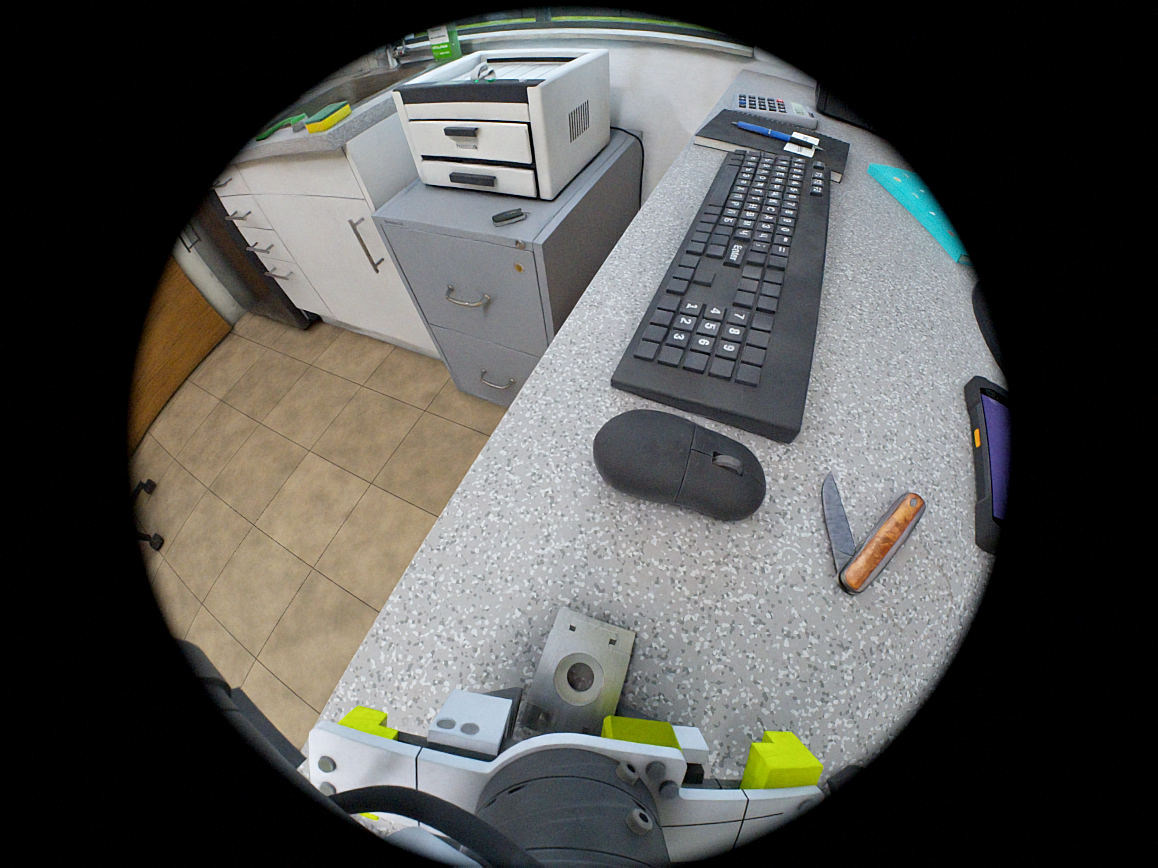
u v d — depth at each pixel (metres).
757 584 0.218
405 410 1.438
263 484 1.321
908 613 0.200
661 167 1.057
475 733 0.112
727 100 0.608
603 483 0.257
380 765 0.099
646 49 0.801
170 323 1.468
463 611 0.223
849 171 0.461
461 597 0.227
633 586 0.224
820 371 0.291
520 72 0.765
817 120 0.523
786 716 0.183
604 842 0.066
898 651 0.191
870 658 0.191
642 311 0.335
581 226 0.860
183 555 1.195
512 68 0.794
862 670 0.189
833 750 0.170
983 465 0.228
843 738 0.173
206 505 1.293
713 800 0.096
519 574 0.231
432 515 1.221
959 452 0.247
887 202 0.419
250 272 1.394
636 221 0.407
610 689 0.168
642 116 0.956
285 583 1.135
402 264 0.961
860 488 0.242
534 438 0.278
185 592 1.125
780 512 0.239
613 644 0.182
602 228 0.981
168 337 1.482
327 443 1.390
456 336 1.146
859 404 0.274
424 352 1.560
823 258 0.329
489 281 0.881
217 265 1.480
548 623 0.217
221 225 1.168
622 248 0.383
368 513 1.239
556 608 0.220
